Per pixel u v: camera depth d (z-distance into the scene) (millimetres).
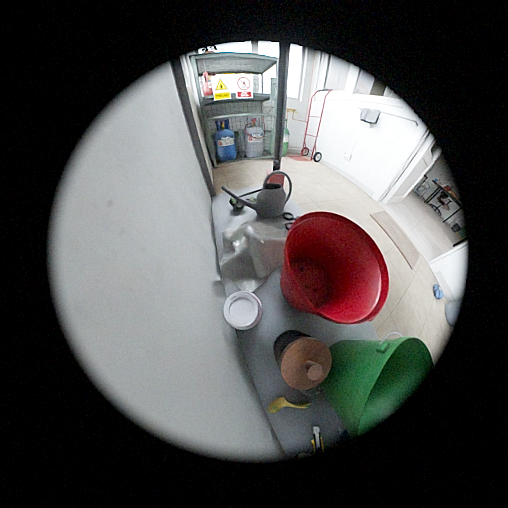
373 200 866
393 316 316
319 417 108
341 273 266
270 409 131
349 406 55
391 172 562
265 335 251
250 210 493
